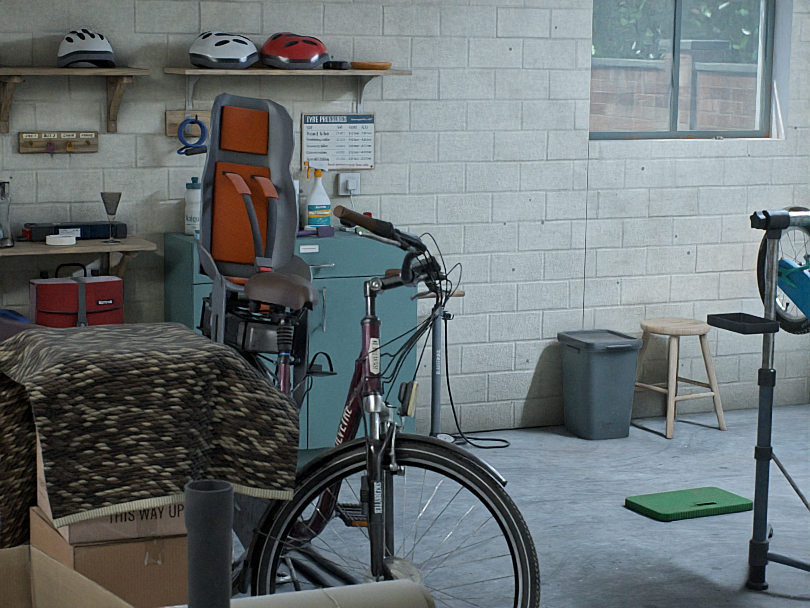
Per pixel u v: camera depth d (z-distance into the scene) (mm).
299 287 4950
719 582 5569
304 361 5236
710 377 7661
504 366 7588
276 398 4206
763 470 5452
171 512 4181
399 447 4432
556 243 7605
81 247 6421
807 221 5383
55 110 6654
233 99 5499
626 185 7705
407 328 6978
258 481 4188
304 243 6751
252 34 6923
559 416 7735
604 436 7484
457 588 5468
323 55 6816
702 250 7912
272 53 6755
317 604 3369
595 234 7677
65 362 4020
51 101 6643
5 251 6312
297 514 4459
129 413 4065
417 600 3434
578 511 6364
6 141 6597
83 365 4027
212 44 6634
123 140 6776
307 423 6871
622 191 7701
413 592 3448
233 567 4978
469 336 7499
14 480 4391
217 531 3127
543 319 7633
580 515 6312
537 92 7464
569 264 7646
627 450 7300
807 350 8225
